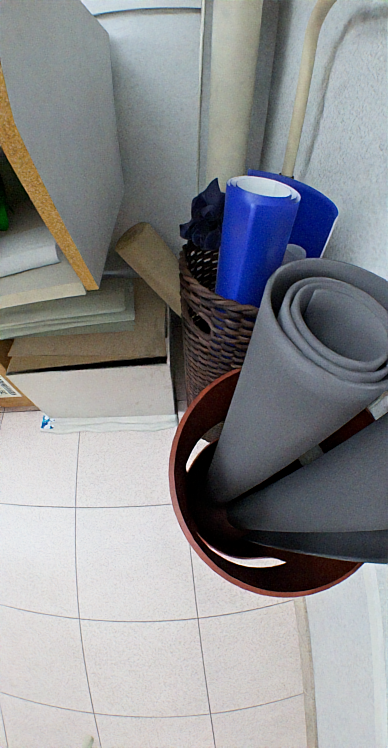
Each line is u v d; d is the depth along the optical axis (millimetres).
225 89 348
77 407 753
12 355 603
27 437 780
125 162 557
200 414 330
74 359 606
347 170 283
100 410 779
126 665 434
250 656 456
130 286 718
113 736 283
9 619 460
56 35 108
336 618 350
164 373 626
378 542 181
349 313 138
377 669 187
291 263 146
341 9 114
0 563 553
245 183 260
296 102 266
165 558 612
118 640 476
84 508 674
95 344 626
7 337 562
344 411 118
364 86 174
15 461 733
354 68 169
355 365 106
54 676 381
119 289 641
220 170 514
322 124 293
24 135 129
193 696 386
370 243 284
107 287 677
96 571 581
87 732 280
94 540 627
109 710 339
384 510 117
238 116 399
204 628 507
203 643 482
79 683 382
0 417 812
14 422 806
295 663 432
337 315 144
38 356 608
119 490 709
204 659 455
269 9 214
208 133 462
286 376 121
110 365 930
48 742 231
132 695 378
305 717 312
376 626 229
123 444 785
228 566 253
